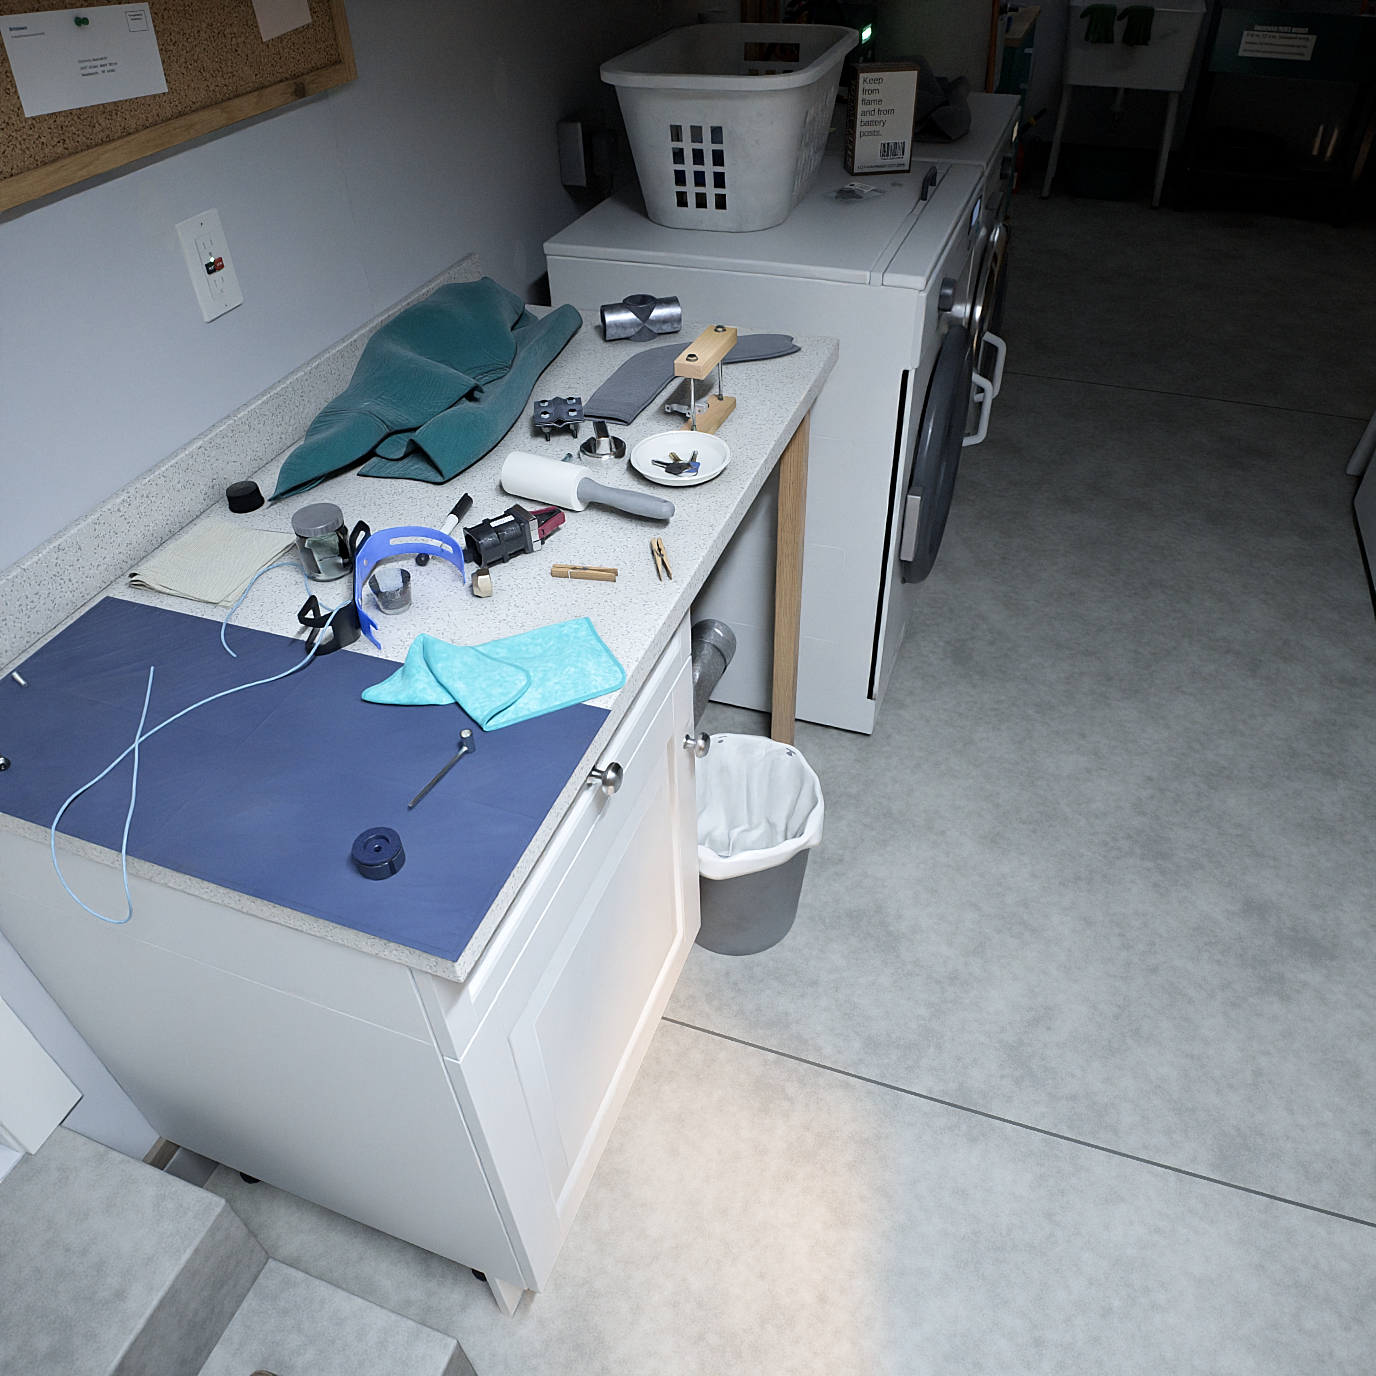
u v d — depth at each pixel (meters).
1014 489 2.988
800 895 1.917
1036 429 3.263
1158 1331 1.343
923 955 1.809
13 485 1.033
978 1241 1.443
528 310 1.733
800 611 1.959
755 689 2.233
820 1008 1.737
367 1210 1.296
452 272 1.663
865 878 1.942
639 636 1.049
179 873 0.844
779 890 1.707
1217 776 2.107
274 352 1.349
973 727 2.241
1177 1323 1.349
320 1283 1.260
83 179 1.012
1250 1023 1.682
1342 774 2.097
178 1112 1.321
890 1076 1.640
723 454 1.295
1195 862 1.941
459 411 1.319
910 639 2.478
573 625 1.049
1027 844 1.990
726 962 1.813
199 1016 1.059
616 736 1.137
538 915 1.006
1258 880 1.903
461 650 1.009
